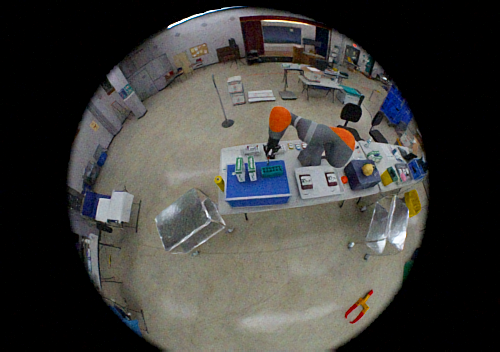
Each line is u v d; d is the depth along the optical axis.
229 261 1.621
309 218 1.708
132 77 3.715
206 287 1.488
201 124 2.849
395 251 1.127
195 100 3.547
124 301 1.283
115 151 3.540
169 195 2.164
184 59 4.950
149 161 2.662
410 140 1.070
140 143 3.146
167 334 1.048
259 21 2.523
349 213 1.623
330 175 1.093
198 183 2.170
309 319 1.092
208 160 2.339
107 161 3.449
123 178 2.661
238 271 1.552
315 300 1.217
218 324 1.211
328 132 0.538
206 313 1.303
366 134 2.178
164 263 1.674
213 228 1.456
